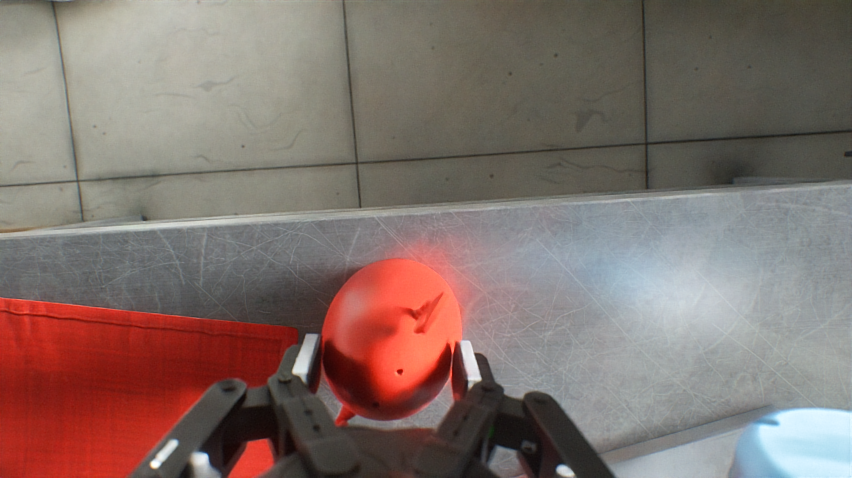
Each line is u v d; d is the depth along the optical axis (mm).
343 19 1128
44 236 316
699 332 313
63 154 1175
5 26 1146
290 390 193
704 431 311
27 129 1170
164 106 1157
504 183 1160
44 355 323
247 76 1146
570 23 1119
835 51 1113
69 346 322
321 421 169
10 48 1151
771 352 314
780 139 1136
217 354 320
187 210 1183
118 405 326
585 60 1127
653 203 305
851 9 1104
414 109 1146
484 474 160
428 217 309
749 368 315
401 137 1154
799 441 163
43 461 331
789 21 1108
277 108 1153
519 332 316
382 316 231
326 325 254
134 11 1136
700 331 313
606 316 314
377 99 1146
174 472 149
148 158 1171
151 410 326
